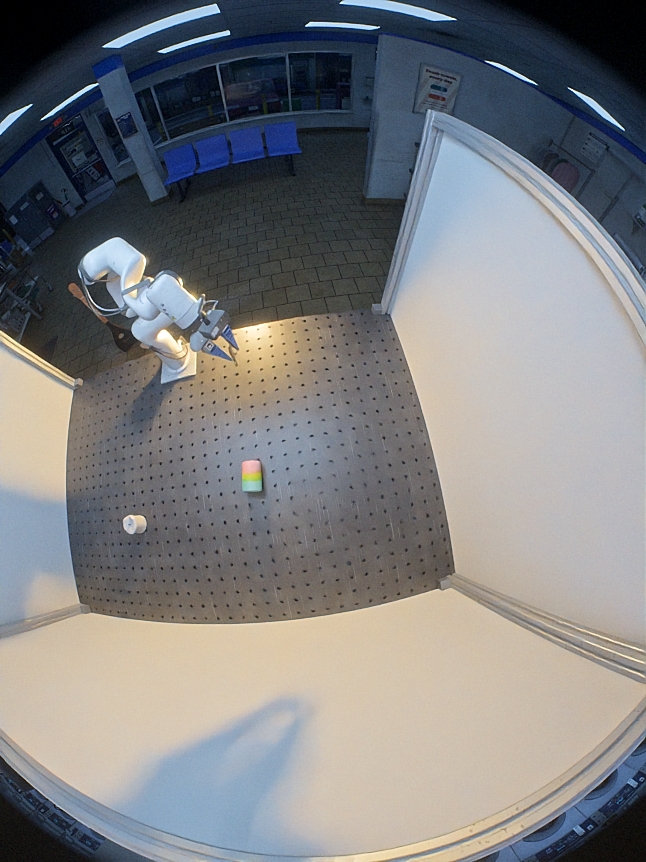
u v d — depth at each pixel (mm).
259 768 190
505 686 263
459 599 695
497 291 435
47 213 2465
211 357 1055
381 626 664
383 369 1035
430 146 362
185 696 365
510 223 316
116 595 820
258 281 2085
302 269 2113
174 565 863
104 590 822
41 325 2157
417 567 863
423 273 716
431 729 233
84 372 1923
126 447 968
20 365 657
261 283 2078
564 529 358
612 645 175
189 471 946
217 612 825
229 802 114
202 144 1985
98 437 980
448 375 744
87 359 1957
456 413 742
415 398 1007
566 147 887
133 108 923
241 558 875
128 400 1018
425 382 916
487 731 184
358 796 131
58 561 758
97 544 872
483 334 530
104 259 462
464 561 783
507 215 312
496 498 591
